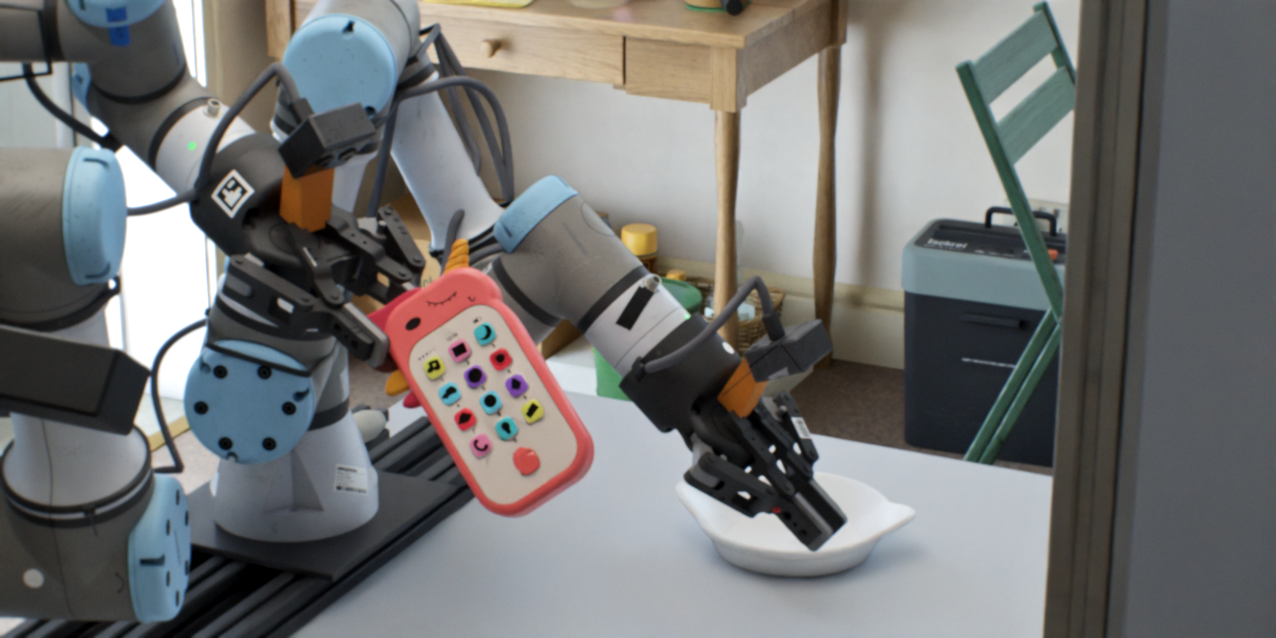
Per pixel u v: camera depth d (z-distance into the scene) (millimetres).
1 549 1549
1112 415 769
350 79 1728
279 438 1812
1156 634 832
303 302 1551
